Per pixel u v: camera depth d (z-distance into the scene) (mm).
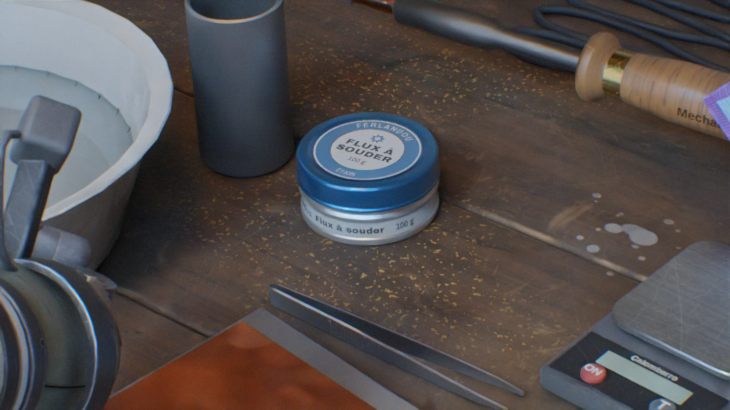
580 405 882
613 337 903
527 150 1051
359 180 978
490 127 1070
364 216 980
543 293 954
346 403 858
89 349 689
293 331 902
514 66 1119
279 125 1032
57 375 687
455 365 908
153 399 865
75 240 804
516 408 889
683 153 1044
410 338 917
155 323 947
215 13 1033
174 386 871
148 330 943
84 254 804
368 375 911
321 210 988
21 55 1057
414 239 993
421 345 914
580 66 1000
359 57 1133
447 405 892
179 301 960
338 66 1126
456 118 1078
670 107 981
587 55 999
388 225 985
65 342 688
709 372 878
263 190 1032
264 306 954
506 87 1101
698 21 1140
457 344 926
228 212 1017
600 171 1033
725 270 930
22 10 1050
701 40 1127
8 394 650
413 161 988
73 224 920
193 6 1017
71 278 698
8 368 648
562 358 893
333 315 937
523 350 921
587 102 1086
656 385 874
